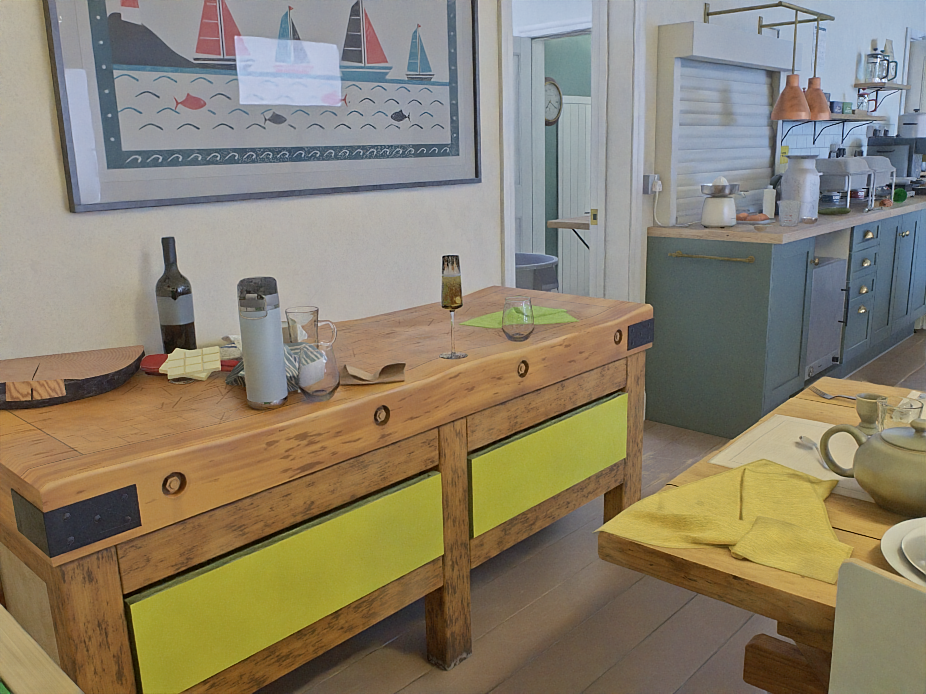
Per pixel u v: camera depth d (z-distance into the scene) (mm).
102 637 1318
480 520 1994
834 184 4070
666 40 3430
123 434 1435
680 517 1085
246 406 1611
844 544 1026
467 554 1988
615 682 1946
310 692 1941
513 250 2936
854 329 4196
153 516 1339
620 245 3555
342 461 1652
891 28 5681
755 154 4200
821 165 4098
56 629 1317
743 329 3392
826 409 1568
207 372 1805
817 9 4670
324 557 1638
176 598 1402
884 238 4355
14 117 1687
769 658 1472
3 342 1737
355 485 1684
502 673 1994
